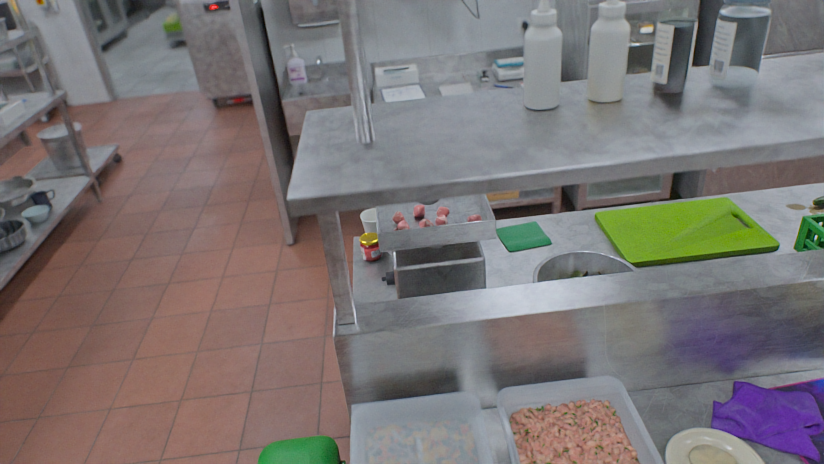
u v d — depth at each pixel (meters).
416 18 3.357
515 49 3.471
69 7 5.860
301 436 2.322
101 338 2.949
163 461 2.280
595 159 0.899
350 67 0.962
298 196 0.882
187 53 7.890
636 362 1.301
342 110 1.185
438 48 3.452
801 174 3.131
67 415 2.529
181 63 7.465
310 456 1.634
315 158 0.995
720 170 3.081
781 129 0.930
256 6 3.249
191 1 5.273
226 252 3.534
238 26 2.879
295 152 3.714
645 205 2.025
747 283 1.226
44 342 2.962
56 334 3.008
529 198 3.358
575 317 1.221
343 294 1.187
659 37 1.063
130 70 7.386
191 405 2.513
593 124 1.013
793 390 1.305
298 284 3.190
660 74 1.086
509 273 1.764
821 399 1.279
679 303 1.223
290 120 3.235
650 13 3.228
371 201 0.889
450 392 1.305
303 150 1.029
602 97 1.088
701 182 3.140
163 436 2.384
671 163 0.895
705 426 1.248
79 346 2.911
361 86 0.977
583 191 3.291
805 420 1.195
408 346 1.227
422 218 1.421
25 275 3.514
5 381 2.745
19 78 6.169
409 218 1.427
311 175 0.940
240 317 2.992
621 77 1.073
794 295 1.235
